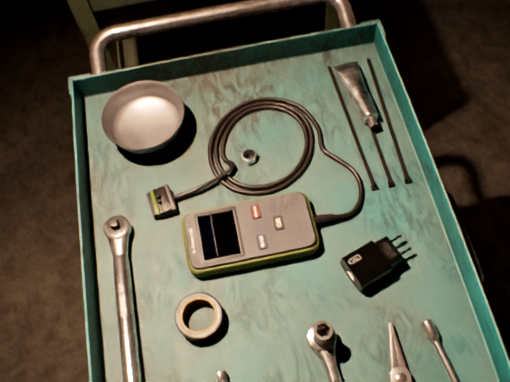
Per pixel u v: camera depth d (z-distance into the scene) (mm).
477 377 622
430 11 1938
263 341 653
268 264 695
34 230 1642
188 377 639
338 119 784
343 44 832
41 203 1680
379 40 811
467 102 1763
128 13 957
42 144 1774
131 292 673
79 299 1541
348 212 709
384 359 637
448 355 635
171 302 680
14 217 1664
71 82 785
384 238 675
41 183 1711
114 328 669
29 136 1791
